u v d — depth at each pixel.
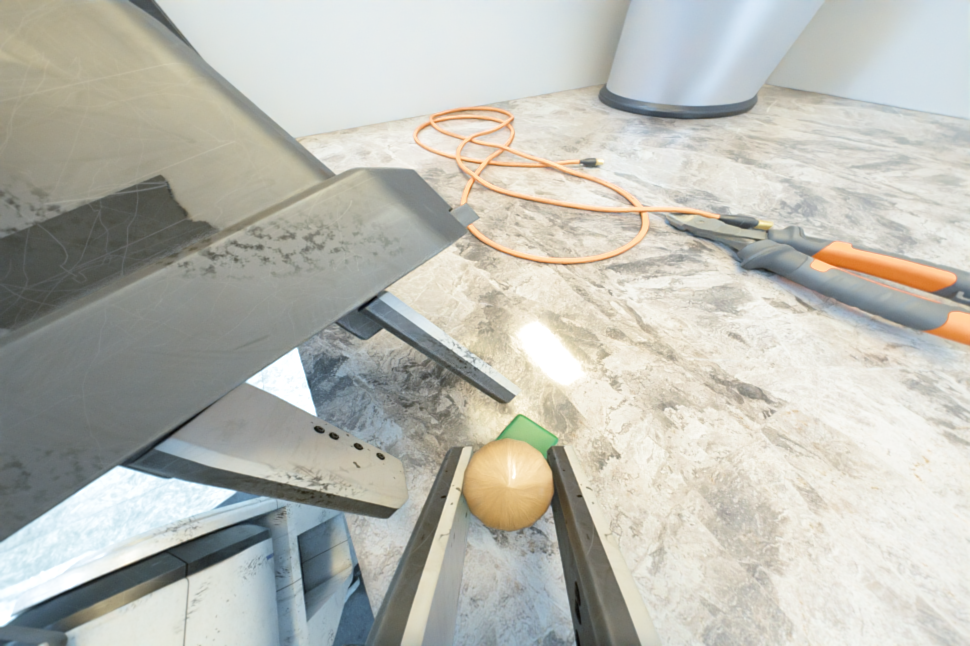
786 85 0.478
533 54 0.421
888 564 0.098
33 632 0.142
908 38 0.368
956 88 0.362
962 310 0.136
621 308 0.174
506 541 0.104
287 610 0.246
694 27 0.313
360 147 0.347
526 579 0.097
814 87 0.455
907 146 0.318
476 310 0.175
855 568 0.097
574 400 0.137
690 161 0.304
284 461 0.059
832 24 0.408
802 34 0.435
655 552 0.101
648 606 0.092
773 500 0.110
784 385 0.140
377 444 0.126
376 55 0.340
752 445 0.123
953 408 0.131
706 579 0.096
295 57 0.310
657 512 0.108
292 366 0.943
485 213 0.246
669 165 0.299
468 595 0.095
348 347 0.159
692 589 0.095
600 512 0.062
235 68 0.297
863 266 0.175
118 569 0.188
